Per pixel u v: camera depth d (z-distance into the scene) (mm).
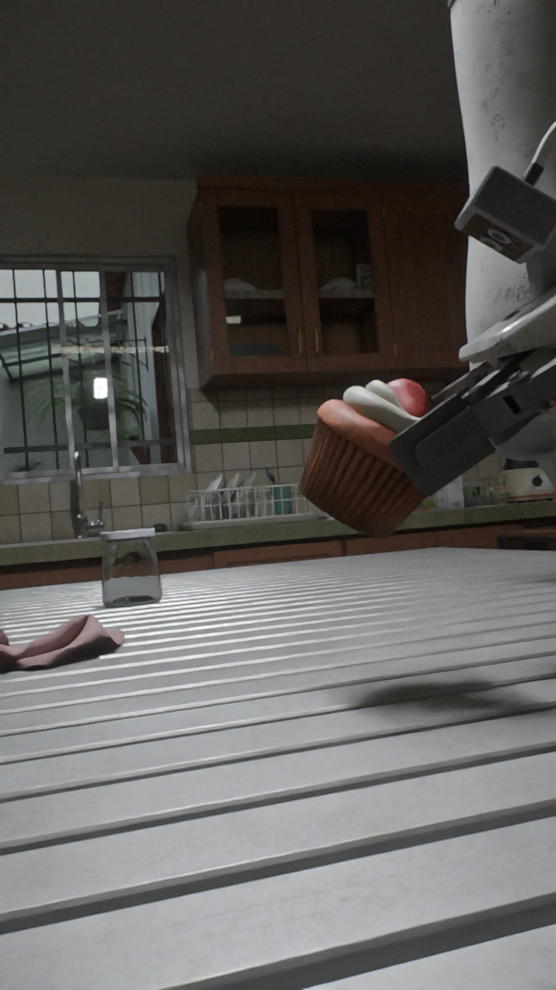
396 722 305
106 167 2812
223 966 148
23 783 268
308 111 2537
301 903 169
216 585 1041
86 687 425
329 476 374
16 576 2217
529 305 362
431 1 2033
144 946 157
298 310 2711
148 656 510
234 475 2680
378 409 364
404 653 448
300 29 2106
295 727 310
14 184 2809
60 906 179
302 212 2733
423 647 462
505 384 331
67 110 2413
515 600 638
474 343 378
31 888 187
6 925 175
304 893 174
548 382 311
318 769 257
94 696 400
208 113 2499
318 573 1100
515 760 250
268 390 3003
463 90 717
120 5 1950
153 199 2935
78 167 2794
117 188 2903
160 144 2676
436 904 164
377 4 2028
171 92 2360
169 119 2516
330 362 2731
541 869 176
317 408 3050
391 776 249
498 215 357
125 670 466
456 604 649
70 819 230
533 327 334
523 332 335
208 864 192
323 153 2842
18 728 346
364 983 139
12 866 201
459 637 486
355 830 205
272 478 2791
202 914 168
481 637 479
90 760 288
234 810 235
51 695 411
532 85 677
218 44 2142
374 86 2420
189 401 2923
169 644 555
